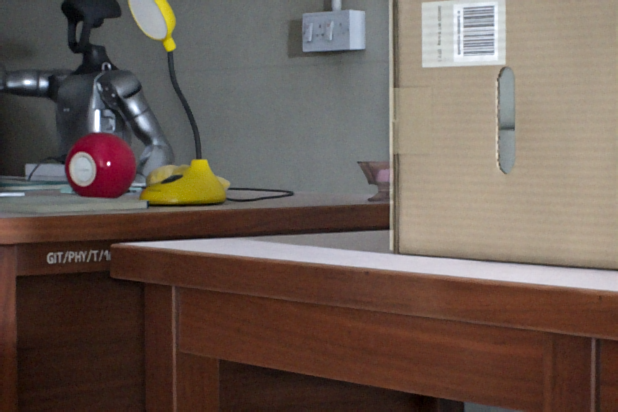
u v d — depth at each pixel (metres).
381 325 1.554
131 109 4.199
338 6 4.110
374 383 1.564
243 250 1.743
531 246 1.543
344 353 1.596
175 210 2.564
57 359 2.508
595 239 1.487
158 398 1.833
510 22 1.554
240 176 4.470
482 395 1.454
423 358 1.511
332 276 1.556
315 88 4.218
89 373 2.540
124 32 4.890
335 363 1.607
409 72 1.652
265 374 2.720
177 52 4.682
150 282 1.795
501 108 1.627
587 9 1.486
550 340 1.382
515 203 1.555
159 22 2.667
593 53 1.482
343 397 2.810
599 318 1.305
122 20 4.896
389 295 1.496
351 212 2.725
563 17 1.507
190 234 2.556
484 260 1.589
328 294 1.561
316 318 1.628
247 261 1.657
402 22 1.658
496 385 1.441
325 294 1.565
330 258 1.634
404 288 1.480
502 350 1.434
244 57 4.443
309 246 1.796
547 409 1.386
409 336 1.525
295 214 2.664
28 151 5.343
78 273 2.525
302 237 1.939
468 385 1.467
